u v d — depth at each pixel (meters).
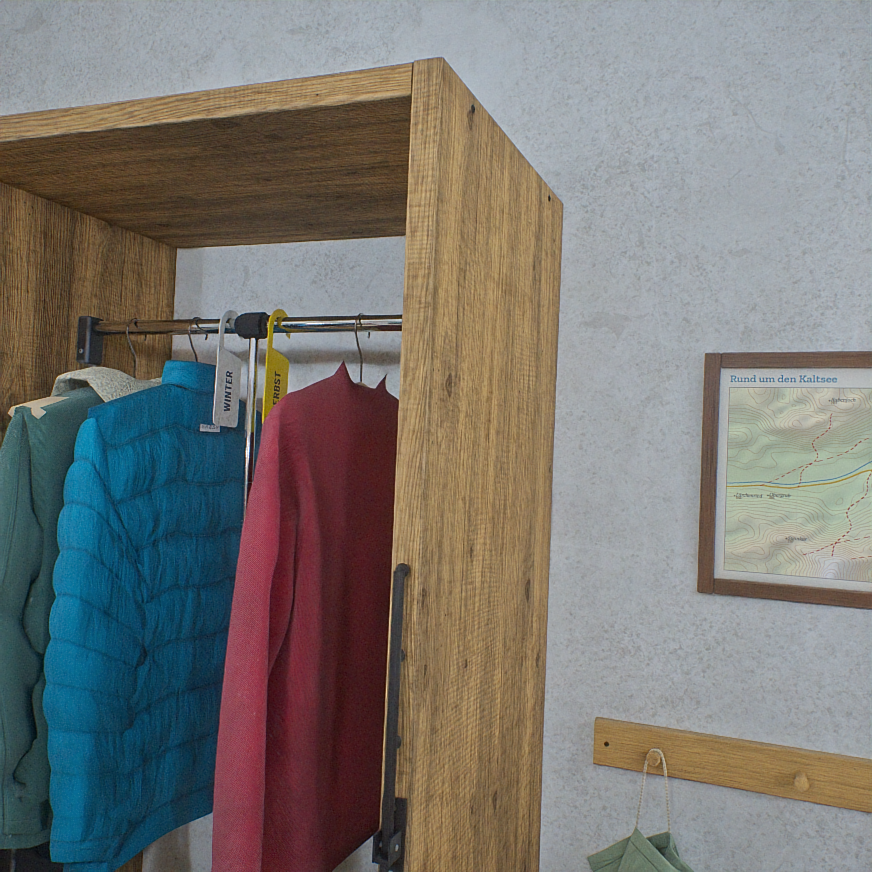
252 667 1.014
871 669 1.287
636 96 1.448
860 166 1.322
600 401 1.447
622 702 1.413
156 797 1.300
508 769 1.271
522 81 1.521
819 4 1.353
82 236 1.536
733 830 1.346
